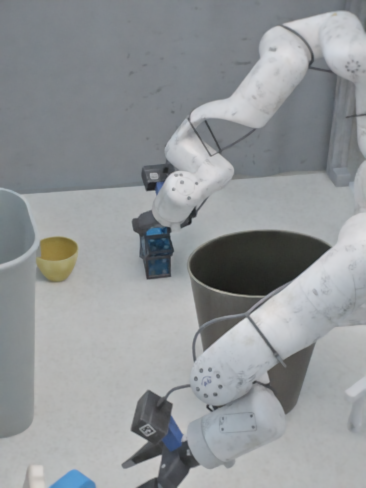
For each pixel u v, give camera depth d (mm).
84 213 2306
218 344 1285
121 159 2390
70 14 2161
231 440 1334
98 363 1841
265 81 1717
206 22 2221
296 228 2262
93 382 1795
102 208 2327
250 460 1633
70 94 2271
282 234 1696
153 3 2185
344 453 1650
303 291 1268
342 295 1246
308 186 2431
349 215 2315
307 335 1277
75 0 2144
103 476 1598
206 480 1594
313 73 2348
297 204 2355
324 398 1767
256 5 2229
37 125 2305
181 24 2226
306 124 2425
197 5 2197
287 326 1269
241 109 1751
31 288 1528
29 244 1590
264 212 2321
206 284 1693
